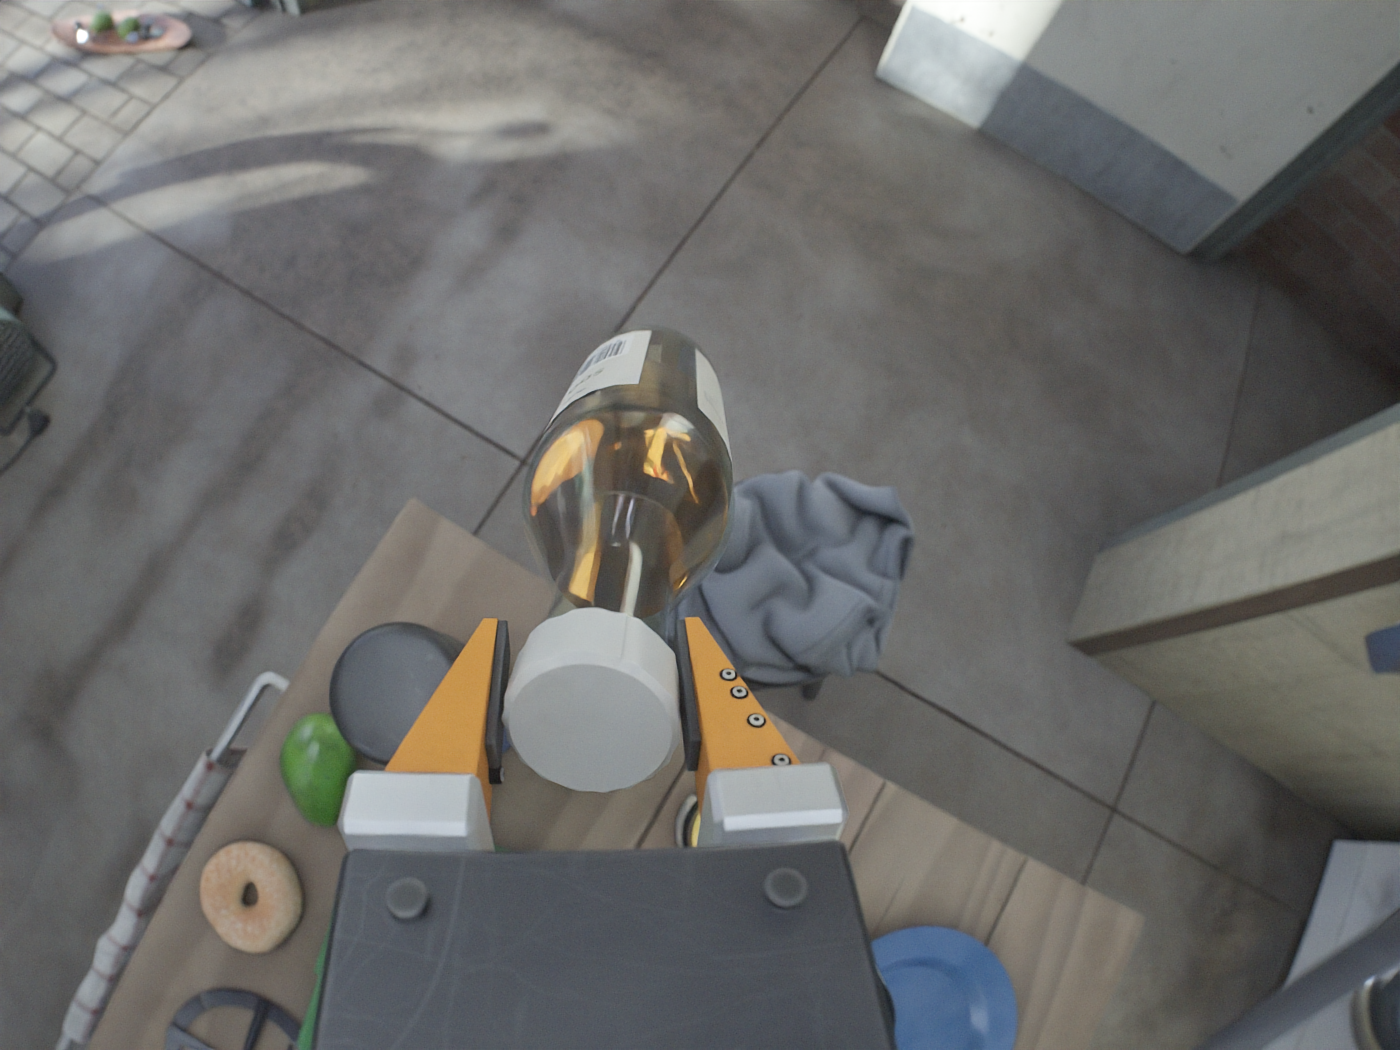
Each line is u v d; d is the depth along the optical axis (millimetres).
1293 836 1460
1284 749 1345
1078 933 618
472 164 1571
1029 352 1656
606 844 585
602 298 1529
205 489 1311
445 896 97
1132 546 1416
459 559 625
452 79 1627
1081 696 1466
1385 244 1555
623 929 97
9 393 1230
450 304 1478
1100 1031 1293
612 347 302
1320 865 1453
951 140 1795
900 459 1535
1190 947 1362
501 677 146
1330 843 1470
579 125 1637
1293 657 1067
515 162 1587
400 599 609
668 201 1614
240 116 1526
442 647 353
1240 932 1385
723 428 262
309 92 1567
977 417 1589
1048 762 1421
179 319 1384
